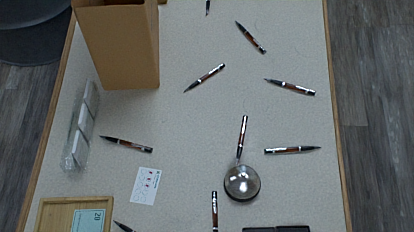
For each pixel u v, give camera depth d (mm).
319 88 1183
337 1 2563
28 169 2062
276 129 1123
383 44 2416
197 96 1169
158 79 1156
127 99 1164
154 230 999
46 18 2113
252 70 1210
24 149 2110
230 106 1155
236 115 1142
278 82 1178
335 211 1022
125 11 937
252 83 1190
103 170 1068
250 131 1120
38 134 2148
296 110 1150
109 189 1045
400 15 2510
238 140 1107
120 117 1138
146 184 1050
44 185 1050
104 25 969
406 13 2517
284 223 1008
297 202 1032
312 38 1263
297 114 1144
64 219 1006
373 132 2161
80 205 1021
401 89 2279
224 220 1010
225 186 1035
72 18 1292
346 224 1009
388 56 2378
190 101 1162
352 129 2168
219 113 1145
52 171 1067
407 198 2005
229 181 1014
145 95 1170
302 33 1272
